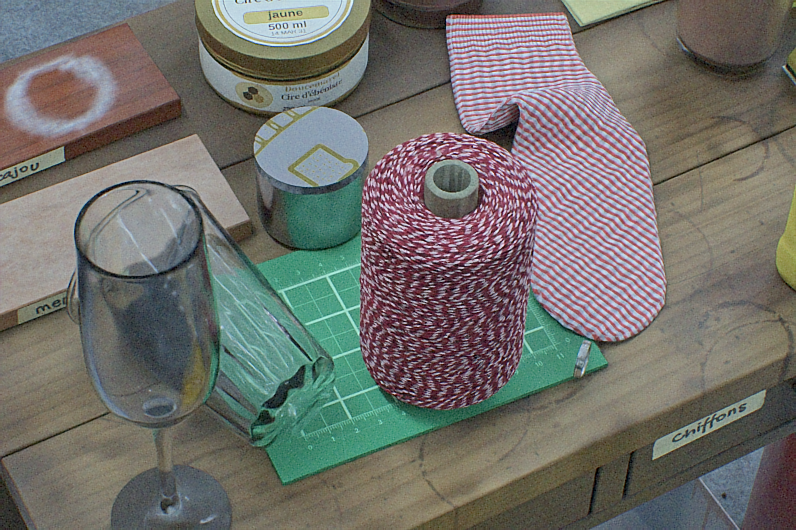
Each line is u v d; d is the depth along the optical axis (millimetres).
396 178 959
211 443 1025
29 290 1066
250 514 1000
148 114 1150
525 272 973
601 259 1098
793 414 1181
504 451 1026
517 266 958
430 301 957
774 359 1067
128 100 1152
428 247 936
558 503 1111
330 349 1060
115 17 2323
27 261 1078
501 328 986
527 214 951
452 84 1183
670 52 1206
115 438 1026
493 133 1162
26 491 1005
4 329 1066
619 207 1122
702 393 1052
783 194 1138
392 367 1009
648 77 1193
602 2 1225
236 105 1166
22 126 1138
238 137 1156
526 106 1126
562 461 1027
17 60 1190
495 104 1170
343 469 1018
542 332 1070
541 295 1079
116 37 1183
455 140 975
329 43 1133
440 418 1035
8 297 1063
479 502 1013
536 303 1082
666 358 1065
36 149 1128
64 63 1169
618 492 1139
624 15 1228
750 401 1139
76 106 1149
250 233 1108
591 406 1045
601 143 1147
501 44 1201
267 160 1077
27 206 1102
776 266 1106
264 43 1132
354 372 1051
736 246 1114
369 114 1170
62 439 1025
